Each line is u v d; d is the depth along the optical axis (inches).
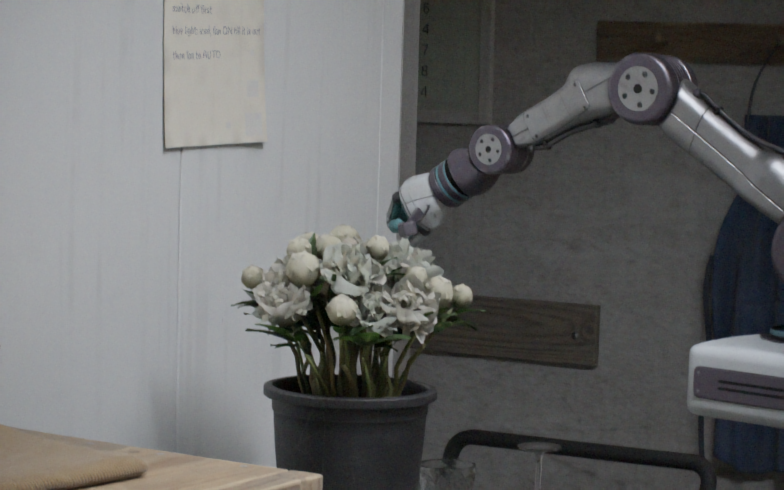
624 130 175.23
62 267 87.05
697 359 84.32
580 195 177.77
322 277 84.16
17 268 84.36
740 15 168.96
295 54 102.53
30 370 85.49
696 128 89.66
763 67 165.81
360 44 108.13
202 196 96.10
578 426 178.87
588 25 176.56
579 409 178.74
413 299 83.35
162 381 94.10
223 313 98.25
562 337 178.24
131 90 90.64
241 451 100.34
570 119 93.72
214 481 70.93
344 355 87.85
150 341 93.09
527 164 97.21
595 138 176.74
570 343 177.85
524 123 95.22
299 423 84.73
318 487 72.90
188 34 94.04
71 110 86.92
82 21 87.16
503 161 95.54
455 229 184.57
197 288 96.19
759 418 81.89
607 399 177.25
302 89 103.32
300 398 84.02
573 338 177.55
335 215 106.95
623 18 174.74
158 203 93.01
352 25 107.28
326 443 84.19
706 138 89.39
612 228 176.28
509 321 180.96
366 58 108.77
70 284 87.61
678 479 173.94
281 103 101.67
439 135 184.99
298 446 84.91
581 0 176.79
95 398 89.64
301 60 103.06
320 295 84.49
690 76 91.70
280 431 85.94
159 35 92.22
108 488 68.81
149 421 93.35
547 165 179.34
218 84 96.42
